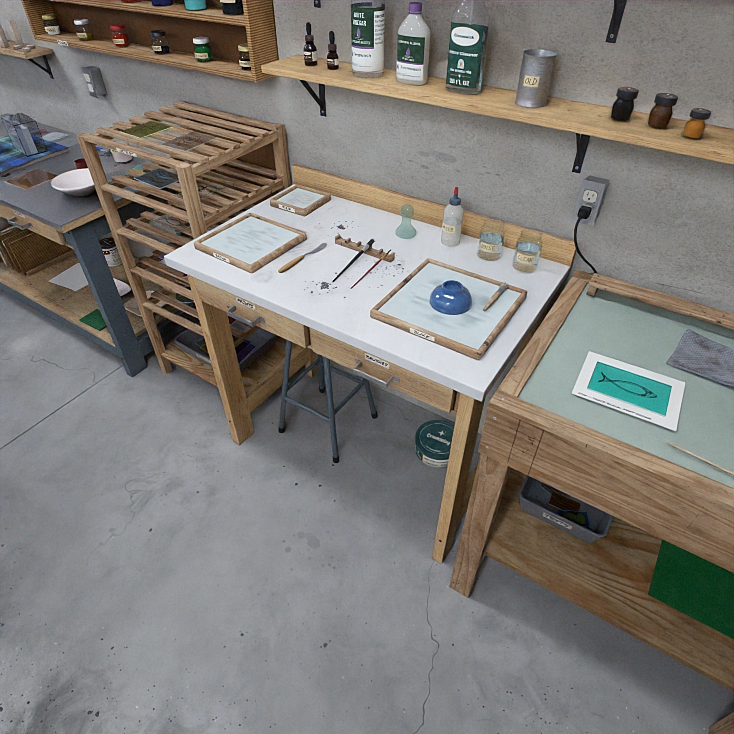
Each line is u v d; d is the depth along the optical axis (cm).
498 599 166.6
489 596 167.3
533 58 116.1
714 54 107.7
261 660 153.2
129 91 215.9
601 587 145.4
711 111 113.5
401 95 133.3
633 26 112.5
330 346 137.4
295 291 139.7
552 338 125.4
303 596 167.2
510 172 146.6
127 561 175.7
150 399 231.4
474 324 126.7
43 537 181.9
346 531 184.2
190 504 192.1
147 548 179.2
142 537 182.2
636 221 135.4
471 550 148.8
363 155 170.4
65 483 198.6
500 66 132.1
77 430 218.1
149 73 203.3
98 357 252.0
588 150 132.0
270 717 142.5
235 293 143.2
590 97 125.0
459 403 124.4
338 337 129.1
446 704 144.9
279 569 173.9
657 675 150.0
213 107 194.9
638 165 127.6
